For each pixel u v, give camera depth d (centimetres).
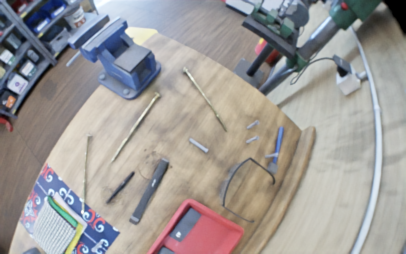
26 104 141.2
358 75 18.3
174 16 159.3
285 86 84.8
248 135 42.7
